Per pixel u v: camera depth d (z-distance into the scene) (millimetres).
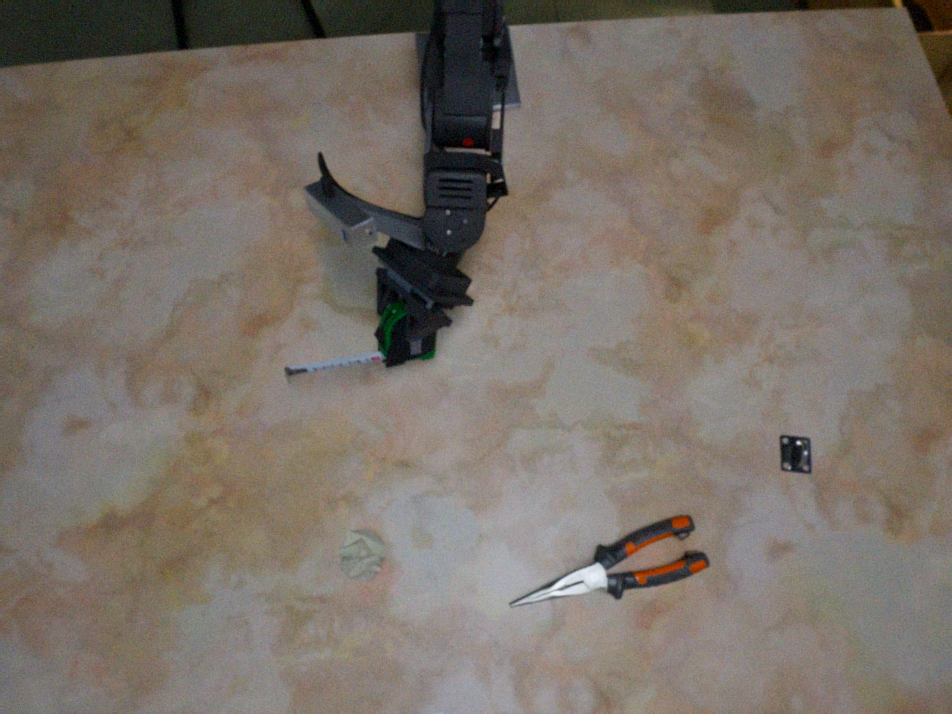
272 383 817
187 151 913
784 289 873
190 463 785
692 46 990
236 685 715
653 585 740
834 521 784
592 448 803
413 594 748
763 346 848
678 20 1005
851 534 780
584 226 893
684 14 2120
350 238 564
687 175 922
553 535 771
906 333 859
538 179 913
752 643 741
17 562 746
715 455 804
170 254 866
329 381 820
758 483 795
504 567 759
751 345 848
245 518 768
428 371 827
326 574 752
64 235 870
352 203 581
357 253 873
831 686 729
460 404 815
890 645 743
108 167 903
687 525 753
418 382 822
